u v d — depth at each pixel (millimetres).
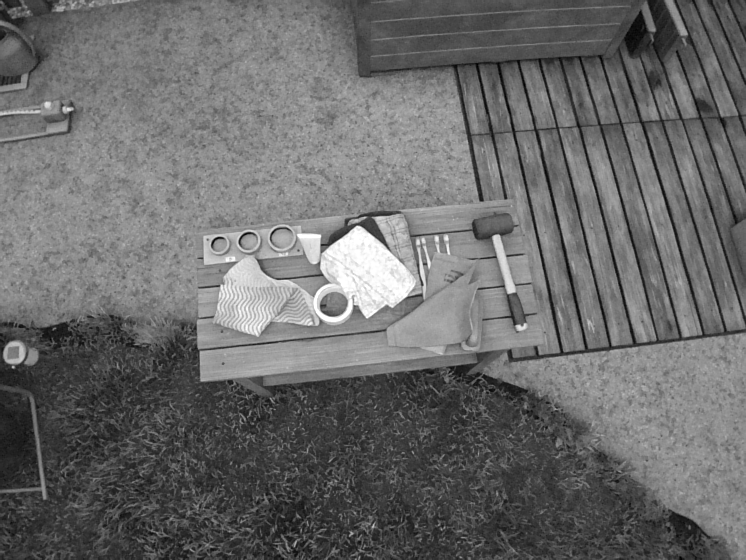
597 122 2495
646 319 2221
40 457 2052
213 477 2053
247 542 1986
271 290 1486
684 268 2306
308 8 2696
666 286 2279
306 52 2615
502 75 2569
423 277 1515
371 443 2092
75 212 2369
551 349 2186
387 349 1462
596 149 2453
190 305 2245
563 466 2045
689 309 2233
